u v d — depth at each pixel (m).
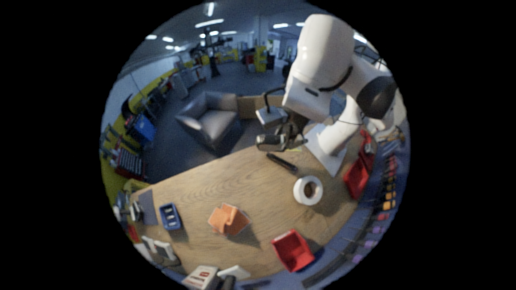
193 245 0.177
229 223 0.247
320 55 0.054
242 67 4.312
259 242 0.217
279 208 0.285
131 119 0.832
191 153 1.409
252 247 0.205
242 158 0.385
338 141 0.299
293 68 0.101
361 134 0.479
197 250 0.166
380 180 0.156
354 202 0.241
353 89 0.071
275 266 0.145
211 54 2.344
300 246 0.187
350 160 0.366
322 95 0.092
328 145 0.355
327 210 0.257
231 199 0.302
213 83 2.972
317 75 0.079
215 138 1.055
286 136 0.229
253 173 0.353
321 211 0.260
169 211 0.237
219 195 0.307
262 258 0.174
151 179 1.074
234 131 1.632
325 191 0.301
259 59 2.924
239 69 4.019
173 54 3.008
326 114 0.085
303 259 0.130
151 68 1.314
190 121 0.811
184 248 0.153
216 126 1.082
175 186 0.307
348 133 0.239
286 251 0.183
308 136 0.431
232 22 1.396
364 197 0.218
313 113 0.091
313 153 0.388
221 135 1.136
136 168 0.775
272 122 0.163
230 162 0.375
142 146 1.493
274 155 0.364
